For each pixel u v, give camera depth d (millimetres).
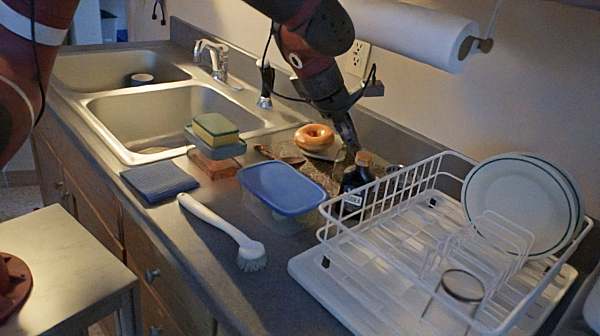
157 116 1313
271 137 1106
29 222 888
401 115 1039
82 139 961
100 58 1509
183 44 1713
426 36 676
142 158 921
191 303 719
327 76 801
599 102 724
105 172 866
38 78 670
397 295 627
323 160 1031
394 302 648
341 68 1145
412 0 938
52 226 888
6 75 616
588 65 722
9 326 672
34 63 683
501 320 646
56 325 689
